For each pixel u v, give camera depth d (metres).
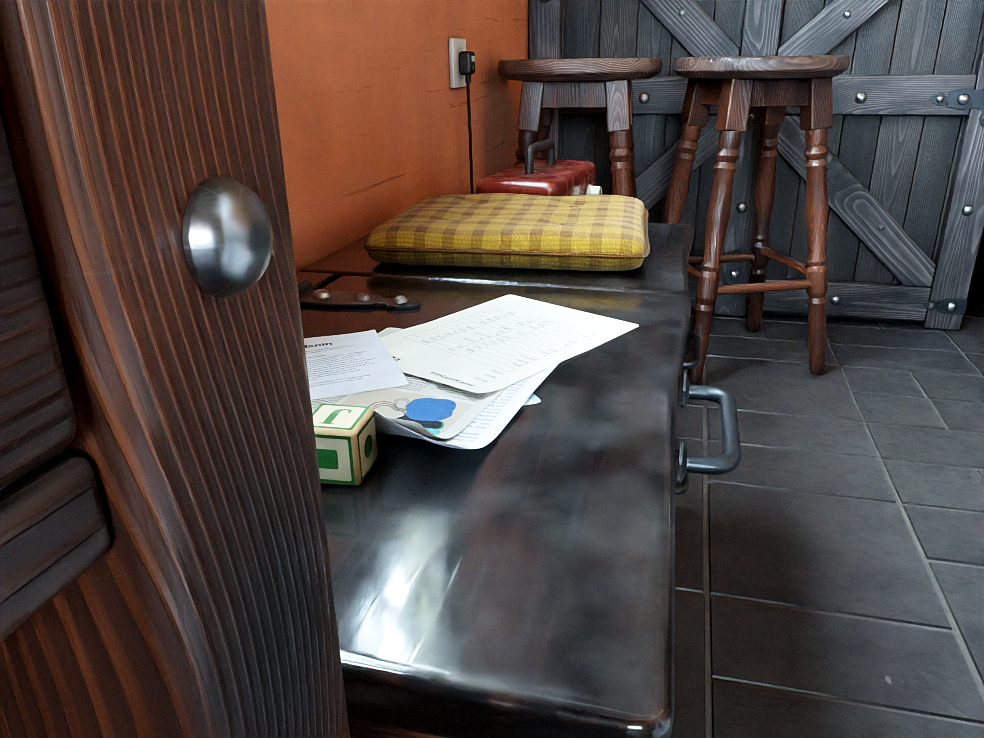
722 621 0.956
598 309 0.694
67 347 0.096
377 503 0.394
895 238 1.905
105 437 0.100
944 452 1.355
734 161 1.511
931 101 1.768
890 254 1.922
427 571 0.341
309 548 0.151
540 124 1.561
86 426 0.100
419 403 0.502
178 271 0.105
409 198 1.215
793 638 0.927
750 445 1.395
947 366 1.727
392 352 0.591
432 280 0.794
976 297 2.212
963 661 0.888
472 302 0.719
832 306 2.001
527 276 0.803
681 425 1.467
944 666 0.881
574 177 1.185
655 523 0.374
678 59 1.544
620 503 0.391
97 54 0.087
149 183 0.098
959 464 1.315
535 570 0.341
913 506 1.194
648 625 0.307
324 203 0.933
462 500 0.395
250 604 0.130
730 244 2.006
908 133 1.835
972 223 1.845
